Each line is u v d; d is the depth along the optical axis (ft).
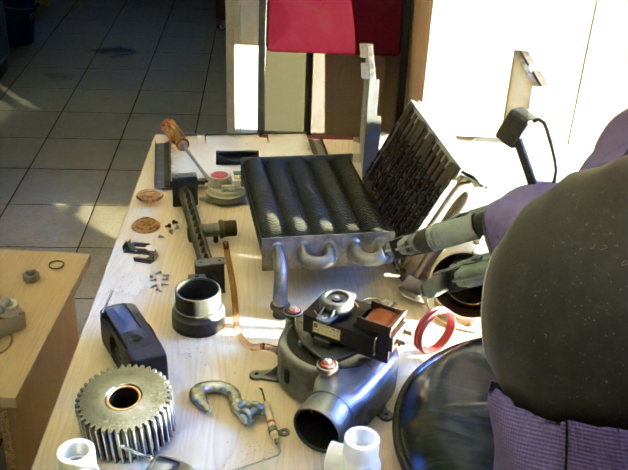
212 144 5.503
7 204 10.076
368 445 2.993
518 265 0.820
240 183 4.854
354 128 8.765
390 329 3.222
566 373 0.768
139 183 5.085
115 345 3.592
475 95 7.428
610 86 7.436
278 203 4.255
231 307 3.990
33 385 5.643
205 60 14.974
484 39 7.192
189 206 4.586
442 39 7.178
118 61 14.743
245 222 4.713
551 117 7.554
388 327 3.229
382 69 8.511
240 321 3.895
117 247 4.429
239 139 5.590
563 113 7.540
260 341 3.769
